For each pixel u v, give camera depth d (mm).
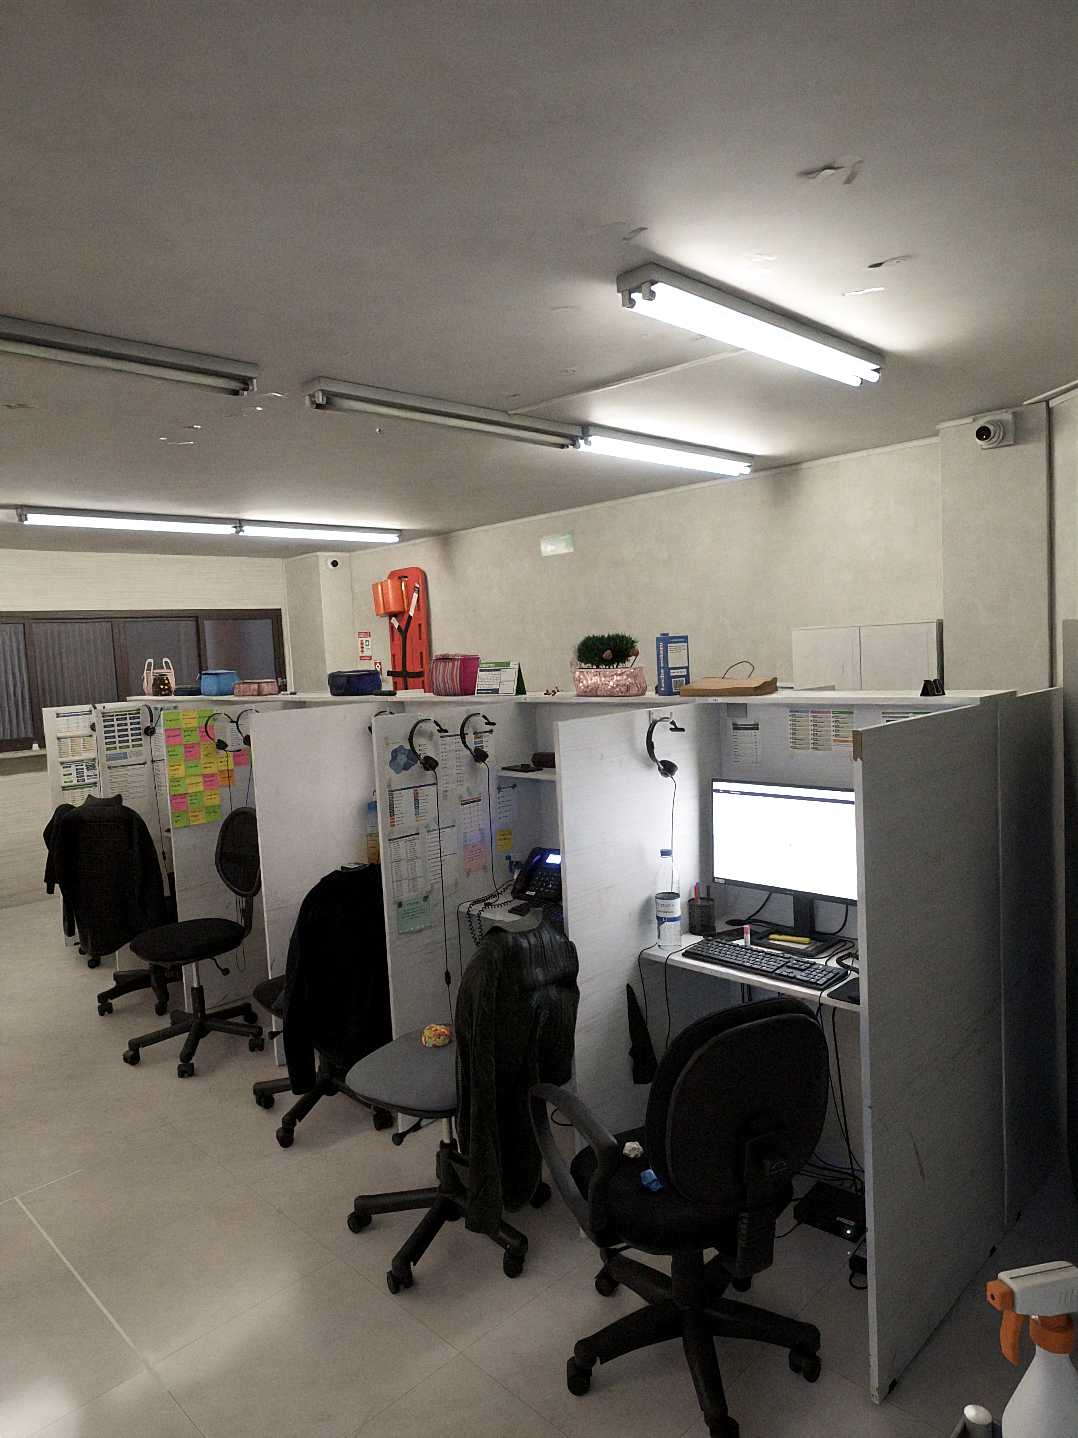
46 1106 3526
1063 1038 2812
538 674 6377
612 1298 2328
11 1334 2315
